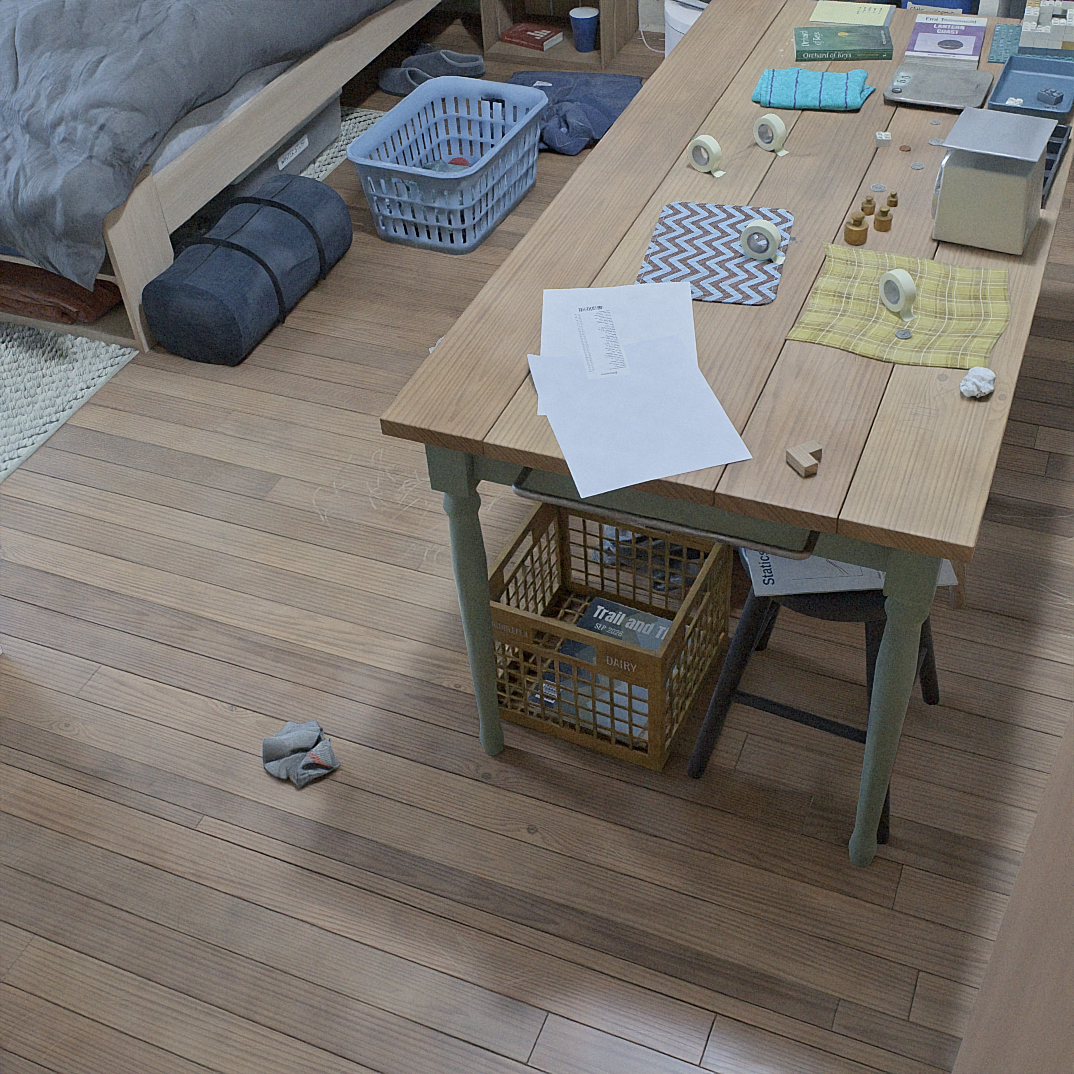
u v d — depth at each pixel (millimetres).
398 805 2159
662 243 1980
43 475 2860
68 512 2763
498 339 1825
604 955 1938
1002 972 1337
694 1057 1816
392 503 2719
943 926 1939
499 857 2073
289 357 3135
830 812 2097
